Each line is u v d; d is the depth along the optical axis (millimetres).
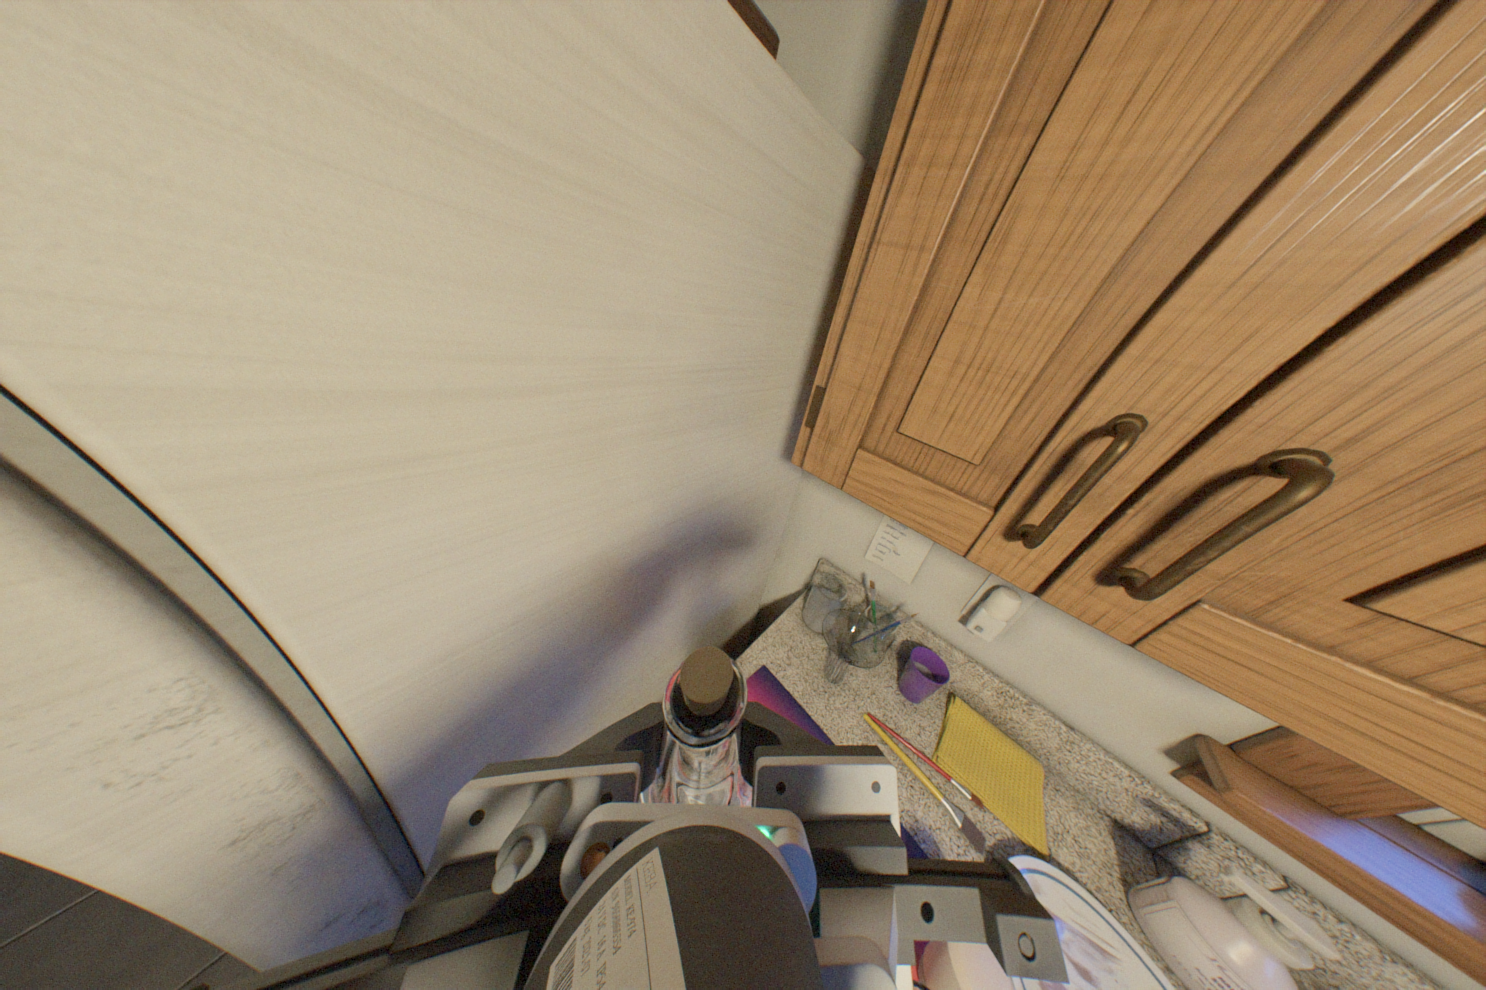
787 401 571
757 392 495
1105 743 622
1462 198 189
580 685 505
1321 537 233
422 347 219
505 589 337
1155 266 232
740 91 295
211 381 184
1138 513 258
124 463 184
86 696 214
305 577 236
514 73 205
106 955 979
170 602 219
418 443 238
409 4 180
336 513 230
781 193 367
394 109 185
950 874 102
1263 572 247
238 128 166
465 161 203
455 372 235
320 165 178
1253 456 227
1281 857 558
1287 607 247
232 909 322
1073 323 252
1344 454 215
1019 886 101
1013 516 301
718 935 60
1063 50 235
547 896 88
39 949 990
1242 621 252
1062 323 254
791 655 729
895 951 90
